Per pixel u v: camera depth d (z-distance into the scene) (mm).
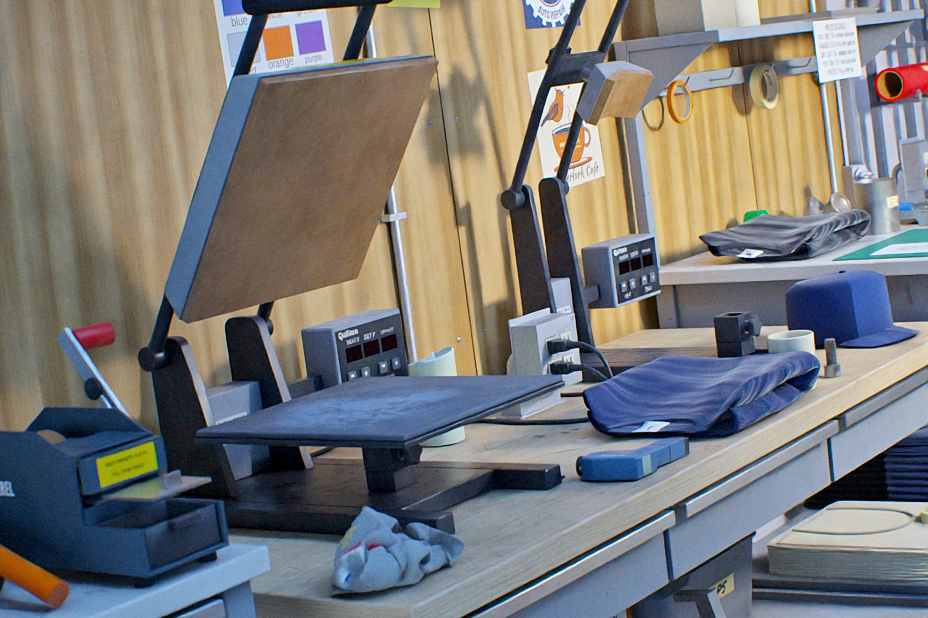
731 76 4216
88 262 2782
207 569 1944
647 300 4077
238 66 2511
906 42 5393
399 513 2480
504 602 2285
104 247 2809
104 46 2817
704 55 4323
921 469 4251
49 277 2718
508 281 3657
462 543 2303
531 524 2448
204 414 2721
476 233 3577
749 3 4218
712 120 4341
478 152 3590
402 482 2629
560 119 3821
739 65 4462
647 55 3919
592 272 3673
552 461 2817
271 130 2471
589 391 2958
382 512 2499
